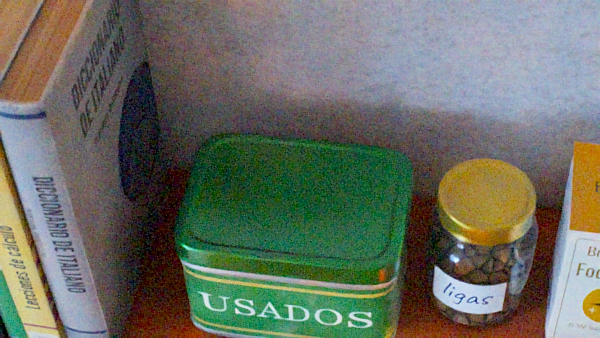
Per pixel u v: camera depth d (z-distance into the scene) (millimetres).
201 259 692
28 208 635
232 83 784
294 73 767
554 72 724
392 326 733
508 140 777
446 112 768
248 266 688
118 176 713
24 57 600
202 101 802
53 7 629
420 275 780
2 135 593
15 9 633
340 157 735
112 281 721
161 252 803
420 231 807
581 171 676
